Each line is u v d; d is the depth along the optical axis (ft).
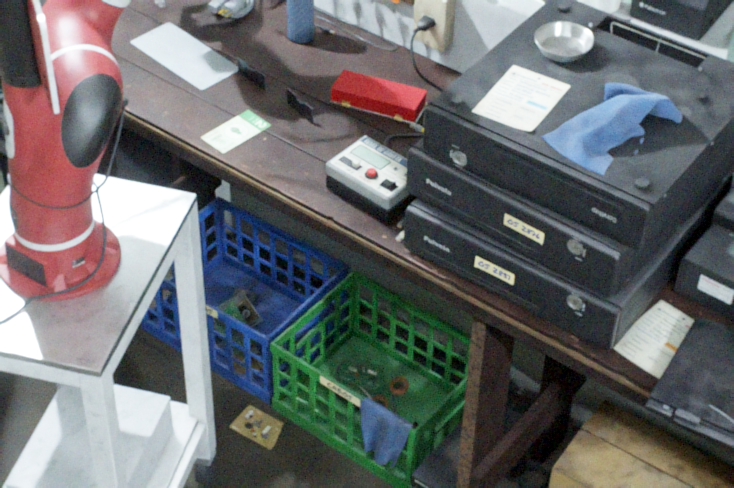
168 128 9.016
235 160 8.801
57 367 7.659
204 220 11.915
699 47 8.713
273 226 11.301
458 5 9.245
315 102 9.242
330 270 11.697
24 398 10.908
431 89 9.369
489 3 9.073
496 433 9.358
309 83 9.389
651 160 7.366
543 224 7.494
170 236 8.366
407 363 11.139
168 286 10.845
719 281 7.756
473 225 7.856
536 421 9.690
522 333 7.940
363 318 11.201
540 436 10.304
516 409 10.922
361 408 10.010
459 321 11.009
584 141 7.373
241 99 9.249
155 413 9.454
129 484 9.070
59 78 7.445
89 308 7.928
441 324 10.595
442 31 9.271
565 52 8.034
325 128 9.049
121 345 7.864
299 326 10.589
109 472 8.170
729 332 7.712
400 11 9.599
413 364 11.095
